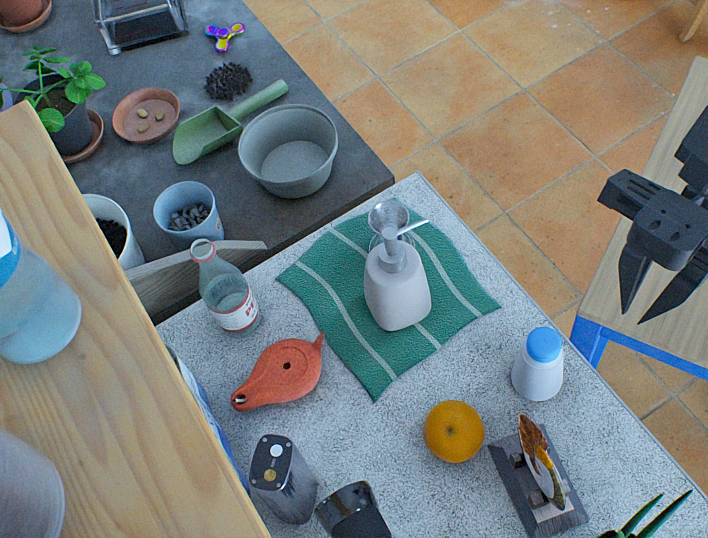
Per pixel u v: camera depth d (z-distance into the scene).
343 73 2.470
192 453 0.471
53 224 0.572
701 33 2.377
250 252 1.120
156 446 0.476
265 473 0.778
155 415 0.487
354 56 2.502
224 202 1.191
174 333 1.042
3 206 0.587
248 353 1.014
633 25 2.428
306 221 1.155
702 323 0.937
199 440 0.475
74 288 0.542
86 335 0.522
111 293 0.536
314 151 1.215
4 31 1.456
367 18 2.582
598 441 0.902
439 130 2.308
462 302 1.011
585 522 0.860
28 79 1.382
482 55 2.438
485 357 0.971
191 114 1.291
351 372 0.983
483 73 2.400
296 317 1.031
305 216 1.160
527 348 0.862
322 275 1.056
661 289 0.966
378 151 2.296
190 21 1.406
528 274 2.034
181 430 0.480
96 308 0.531
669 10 2.440
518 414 0.930
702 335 0.930
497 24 2.497
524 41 2.446
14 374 0.514
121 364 0.508
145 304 1.072
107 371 0.506
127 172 1.245
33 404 0.501
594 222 2.088
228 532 0.445
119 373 0.505
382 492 0.903
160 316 1.112
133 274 1.021
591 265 2.025
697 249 0.568
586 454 0.897
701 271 0.631
